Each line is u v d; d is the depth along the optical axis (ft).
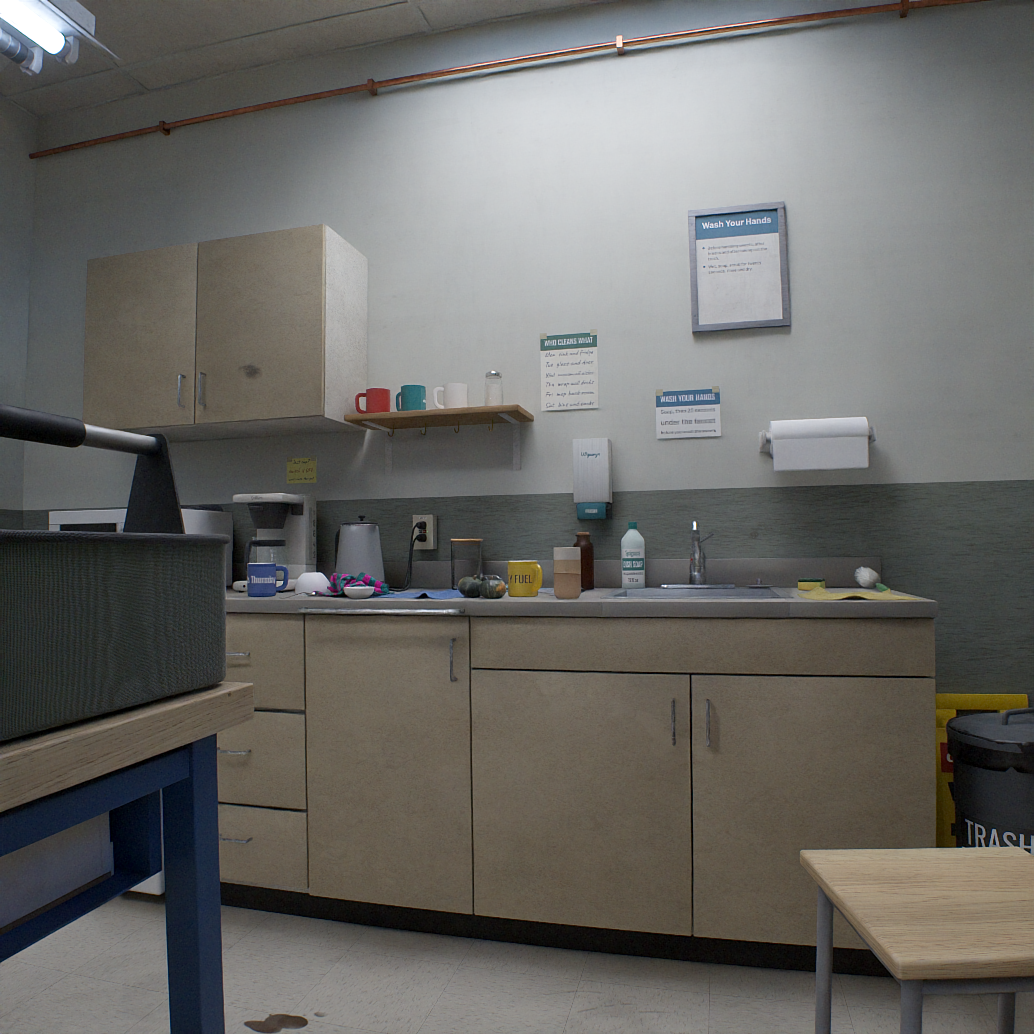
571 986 5.841
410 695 6.566
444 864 6.439
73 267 10.060
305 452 9.088
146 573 2.263
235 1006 5.556
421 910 6.745
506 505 8.463
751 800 5.857
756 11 7.983
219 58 9.252
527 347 8.470
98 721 2.068
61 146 10.055
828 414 7.679
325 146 9.183
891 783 5.616
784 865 5.778
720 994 5.672
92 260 8.657
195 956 2.470
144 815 2.462
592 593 7.227
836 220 7.719
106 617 2.102
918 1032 2.562
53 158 10.236
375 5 8.404
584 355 8.299
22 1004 5.465
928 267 7.488
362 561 7.835
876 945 2.695
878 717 5.657
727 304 7.933
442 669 6.504
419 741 6.532
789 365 7.788
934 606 5.529
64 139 10.203
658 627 6.080
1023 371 7.242
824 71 7.792
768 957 6.019
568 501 8.297
